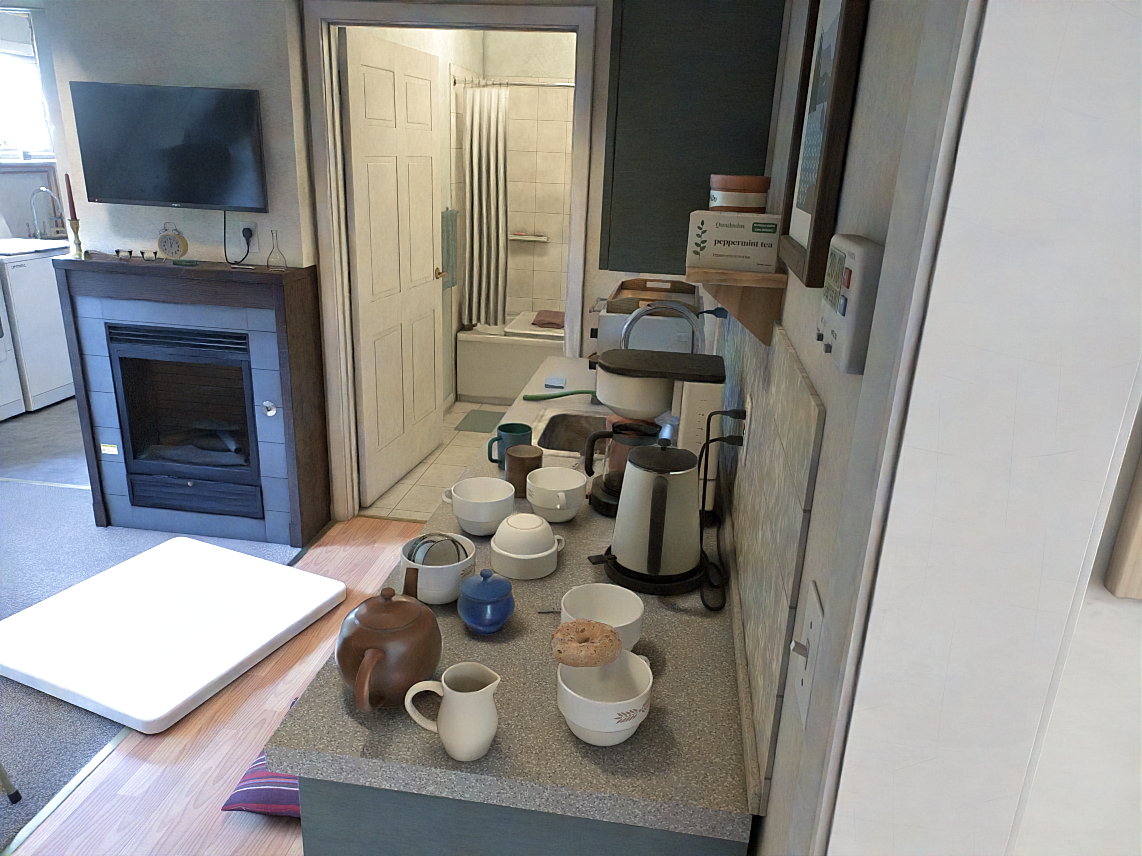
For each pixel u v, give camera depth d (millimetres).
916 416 502
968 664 549
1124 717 706
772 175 1469
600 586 1226
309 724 1029
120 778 2160
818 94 910
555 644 1042
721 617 1305
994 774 572
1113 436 488
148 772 2183
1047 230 458
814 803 622
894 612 545
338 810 1009
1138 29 423
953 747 571
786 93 1361
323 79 3062
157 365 3489
